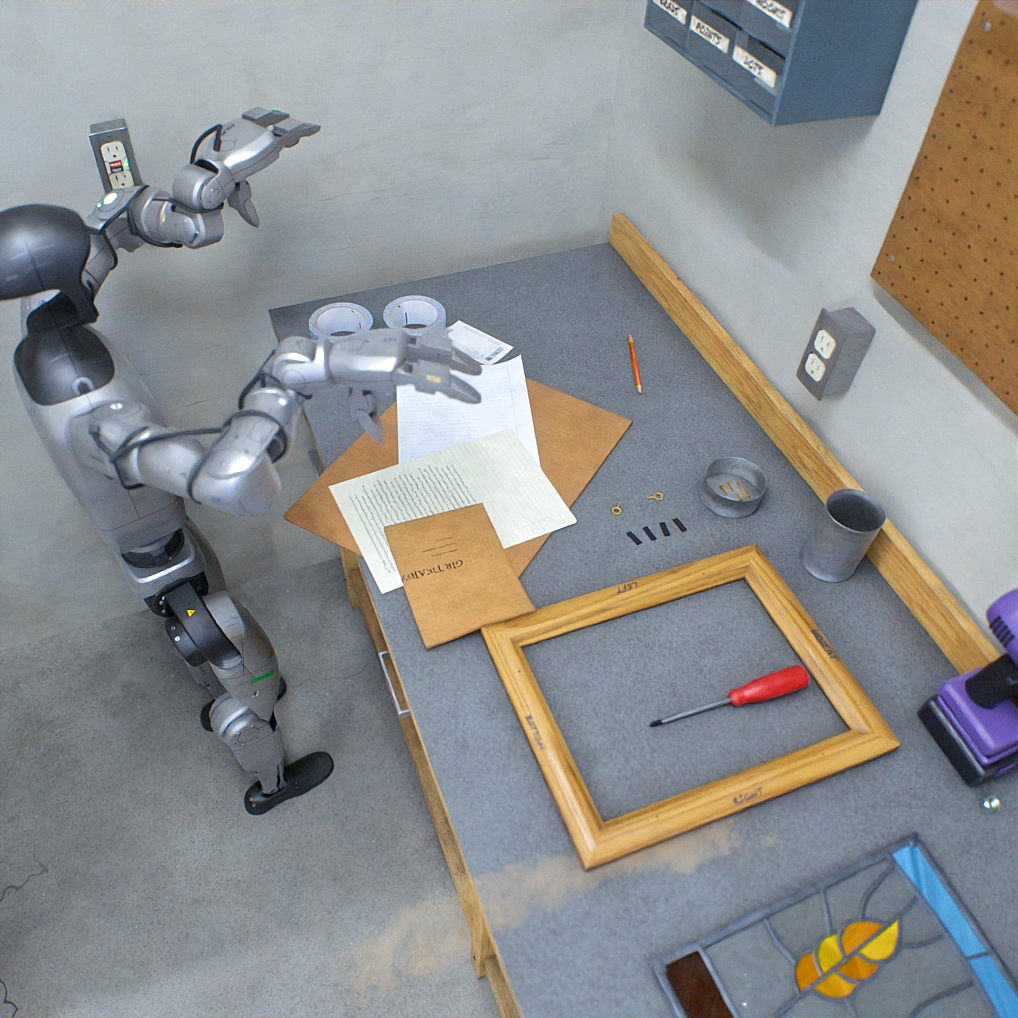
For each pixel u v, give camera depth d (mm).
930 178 892
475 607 1082
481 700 1015
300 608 2144
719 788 934
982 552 1006
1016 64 751
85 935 1650
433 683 1027
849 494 1102
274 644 2077
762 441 1299
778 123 922
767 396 1279
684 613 1099
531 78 1437
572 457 1264
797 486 1242
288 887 1724
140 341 1557
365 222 1537
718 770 967
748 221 1259
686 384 1377
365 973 1627
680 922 864
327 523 1176
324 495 1207
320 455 1272
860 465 1175
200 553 1313
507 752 974
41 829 1780
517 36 1370
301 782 1827
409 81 1368
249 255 1505
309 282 1590
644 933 857
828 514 1069
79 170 1284
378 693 2000
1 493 1700
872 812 939
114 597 2056
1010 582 976
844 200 1060
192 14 1172
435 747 976
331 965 1634
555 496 1214
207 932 1665
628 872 894
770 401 1275
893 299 1031
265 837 1786
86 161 1278
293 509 1193
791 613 1080
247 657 1359
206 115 1294
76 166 1277
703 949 842
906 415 1066
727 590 1124
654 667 1048
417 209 1554
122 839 1774
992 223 834
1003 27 753
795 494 1233
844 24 848
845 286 1105
